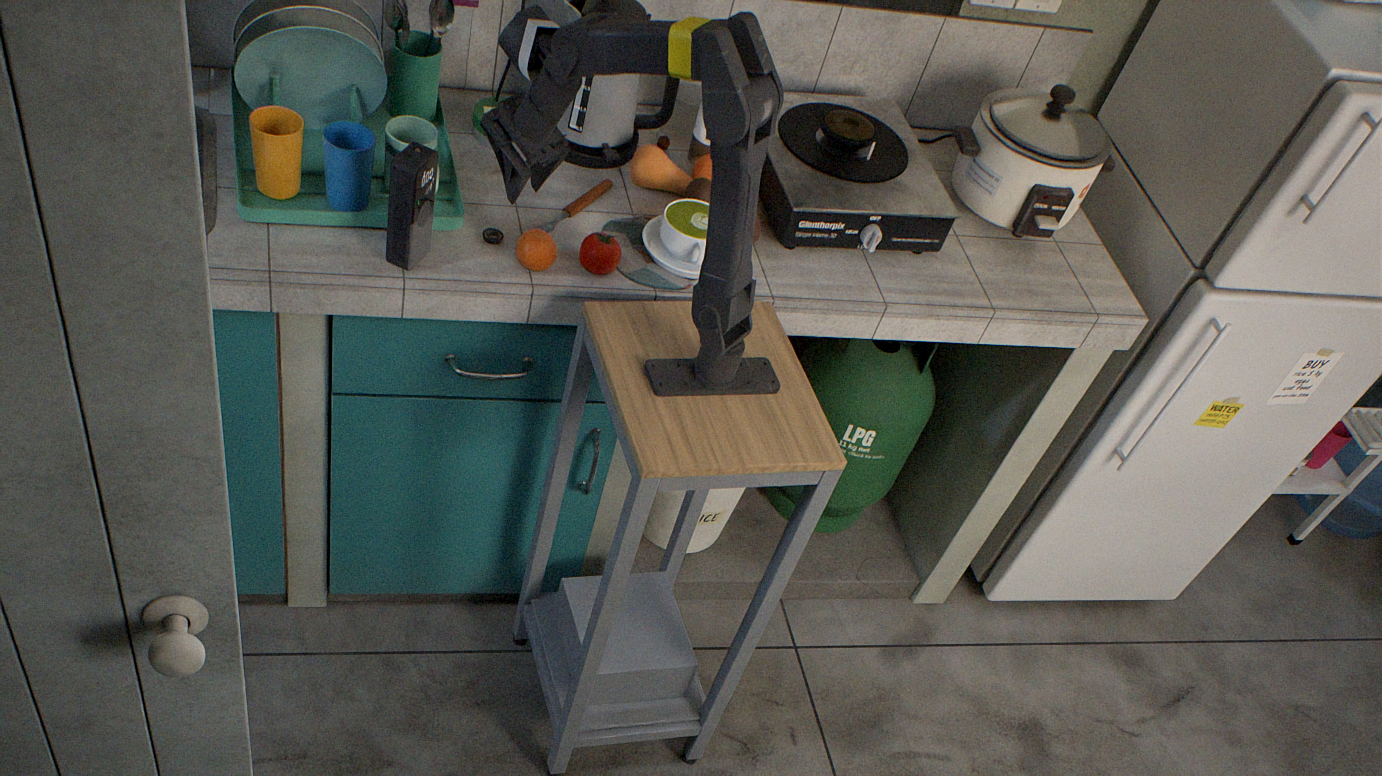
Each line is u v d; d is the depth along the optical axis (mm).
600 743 2257
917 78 2219
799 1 2071
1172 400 2195
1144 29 2176
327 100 1926
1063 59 2227
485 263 1864
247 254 1784
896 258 2054
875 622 2695
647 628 2246
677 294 1901
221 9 1954
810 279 1981
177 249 840
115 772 1378
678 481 1685
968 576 2823
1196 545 2654
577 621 2228
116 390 932
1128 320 2072
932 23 2136
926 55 2184
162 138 773
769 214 2019
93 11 703
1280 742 2698
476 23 2028
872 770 2470
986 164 2071
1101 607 2839
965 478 2511
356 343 1905
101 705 1267
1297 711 2759
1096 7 2163
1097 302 2081
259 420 2009
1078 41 2201
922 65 2199
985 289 2047
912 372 2420
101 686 1240
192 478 1022
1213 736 2675
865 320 1993
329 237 1837
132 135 768
